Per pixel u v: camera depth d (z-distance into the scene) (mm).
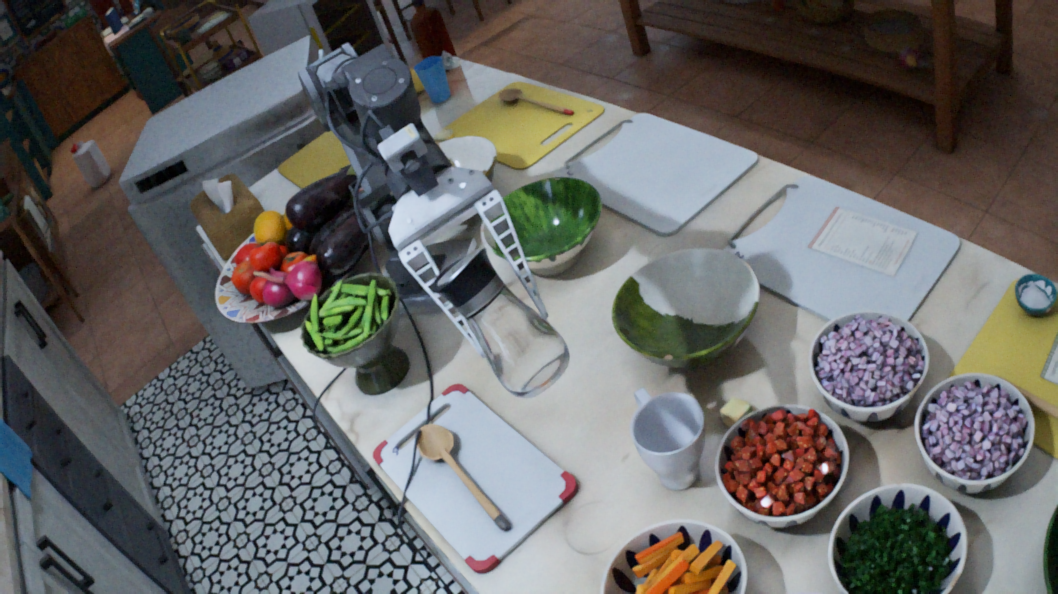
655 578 728
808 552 753
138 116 6343
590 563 839
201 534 2361
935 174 2481
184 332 3317
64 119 6878
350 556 2128
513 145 1571
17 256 3795
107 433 2505
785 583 737
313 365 1264
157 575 1965
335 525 2232
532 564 863
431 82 1805
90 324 3728
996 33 2671
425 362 1181
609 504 891
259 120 2222
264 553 2226
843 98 3006
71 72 6739
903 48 2758
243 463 2557
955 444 697
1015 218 2187
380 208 1224
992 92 2711
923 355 808
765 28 3241
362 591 2023
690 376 994
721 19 3432
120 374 3252
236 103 2356
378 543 2135
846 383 809
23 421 1696
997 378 737
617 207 1299
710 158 1318
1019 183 2291
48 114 6738
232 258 1533
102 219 4782
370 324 1078
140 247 4182
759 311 1034
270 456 2542
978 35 2699
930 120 2713
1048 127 2438
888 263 999
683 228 1216
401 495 1002
